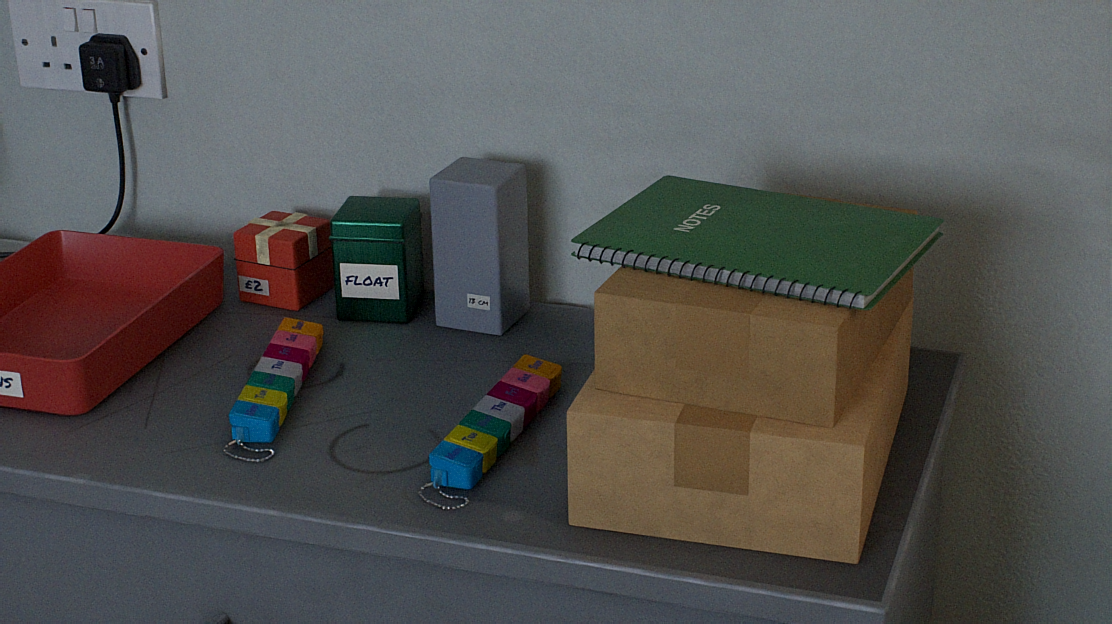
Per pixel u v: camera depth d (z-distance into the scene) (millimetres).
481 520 1196
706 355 1138
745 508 1144
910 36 1362
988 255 1409
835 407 1119
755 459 1128
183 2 1553
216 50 1561
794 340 1111
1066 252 1388
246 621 1273
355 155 1557
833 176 1425
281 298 1522
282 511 1212
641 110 1455
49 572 1316
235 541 1248
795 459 1120
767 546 1150
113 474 1263
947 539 1517
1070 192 1369
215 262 1506
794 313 1116
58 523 1295
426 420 1332
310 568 1236
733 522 1151
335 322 1500
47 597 1327
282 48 1539
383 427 1323
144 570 1286
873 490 1183
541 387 1336
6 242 1683
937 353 1424
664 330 1143
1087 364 1418
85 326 1493
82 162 1652
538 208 1520
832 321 1104
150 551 1277
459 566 1179
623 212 1251
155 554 1276
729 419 1138
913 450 1276
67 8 1580
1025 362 1434
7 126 1663
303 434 1314
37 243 1548
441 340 1463
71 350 1450
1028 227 1390
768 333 1116
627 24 1431
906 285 1280
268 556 1244
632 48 1437
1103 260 1381
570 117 1478
